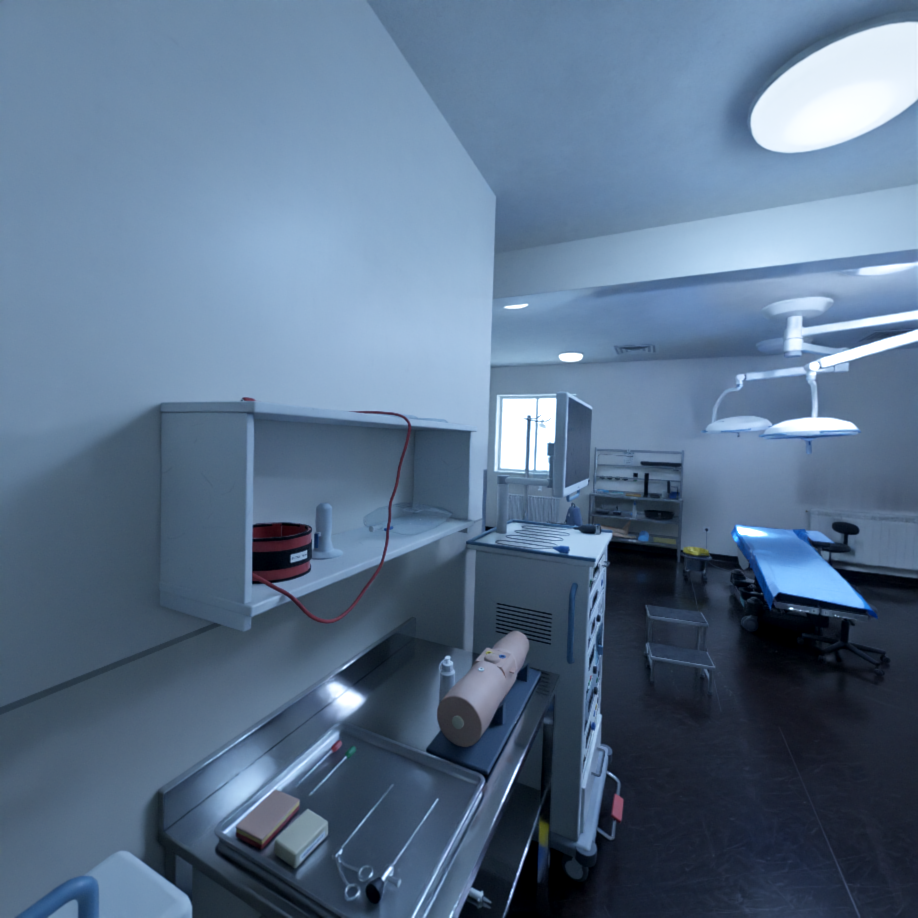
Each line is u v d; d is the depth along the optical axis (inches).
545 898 57.76
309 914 27.92
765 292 143.29
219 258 36.36
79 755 28.89
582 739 61.63
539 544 69.72
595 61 59.06
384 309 57.84
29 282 25.62
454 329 77.16
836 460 225.15
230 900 40.05
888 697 114.56
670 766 87.28
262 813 34.10
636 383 265.41
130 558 31.19
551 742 57.01
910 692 117.31
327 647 50.54
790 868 66.73
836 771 87.35
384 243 57.20
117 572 30.48
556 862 66.50
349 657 54.30
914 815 77.28
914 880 65.46
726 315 169.21
